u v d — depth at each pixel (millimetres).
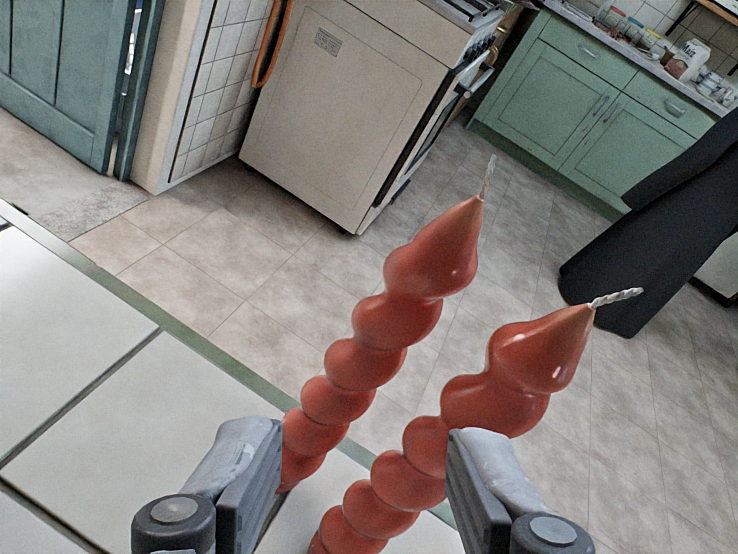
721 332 2996
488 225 2642
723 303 3272
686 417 2203
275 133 1907
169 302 1448
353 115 1765
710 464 2042
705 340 2824
